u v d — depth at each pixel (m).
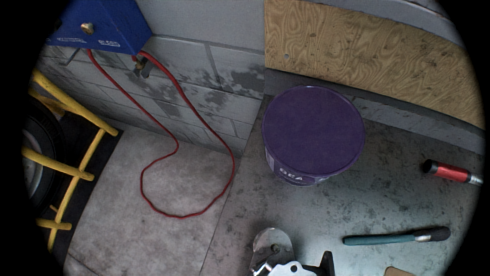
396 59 0.346
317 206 0.452
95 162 1.500
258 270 0.266
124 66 0.744
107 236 1.285
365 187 0.461
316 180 0.391
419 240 0.385
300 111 0.390
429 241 0.386
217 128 1.040
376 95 0.463
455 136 0.451
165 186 1.403
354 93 0.468
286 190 0.470
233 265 0.415
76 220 1.328
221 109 0.822
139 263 1.212
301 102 0.398
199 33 0.479
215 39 0.483
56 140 1.304
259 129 0.534
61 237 1.279
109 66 0.782
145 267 1.202
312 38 0.372
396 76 0.380
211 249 0.430
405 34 0.297
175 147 1.515
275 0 0.325
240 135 1.026
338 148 0.357
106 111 1.470
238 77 0.595
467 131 0.416
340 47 0.369
